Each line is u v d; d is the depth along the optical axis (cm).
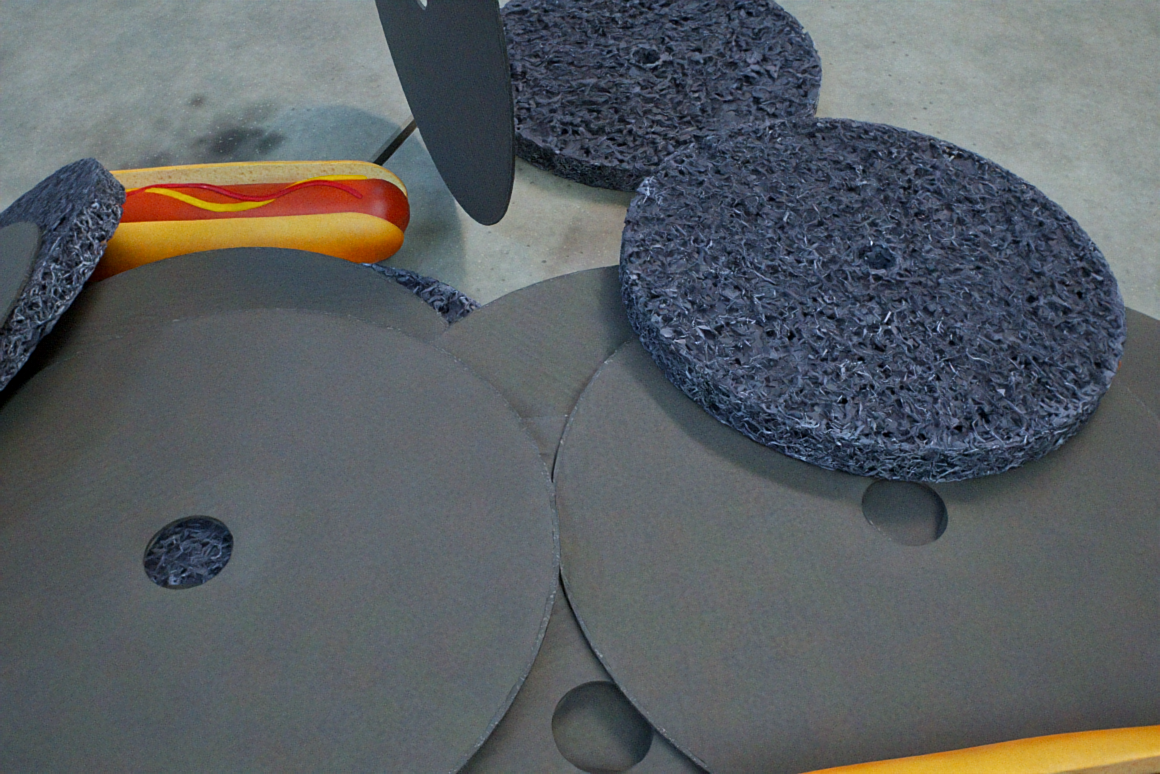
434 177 44.3
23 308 28.0
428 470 27.8
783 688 24.3
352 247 39.1
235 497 27.4
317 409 29.4
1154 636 25.4
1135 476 28.7
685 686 24.3
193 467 28.1
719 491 27.9
